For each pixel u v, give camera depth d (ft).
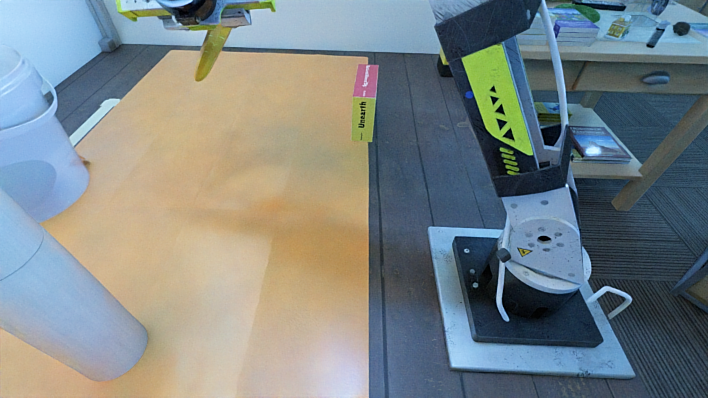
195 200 1.786
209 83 2.694
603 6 4.681
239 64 2.939
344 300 1.410
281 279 1.474
